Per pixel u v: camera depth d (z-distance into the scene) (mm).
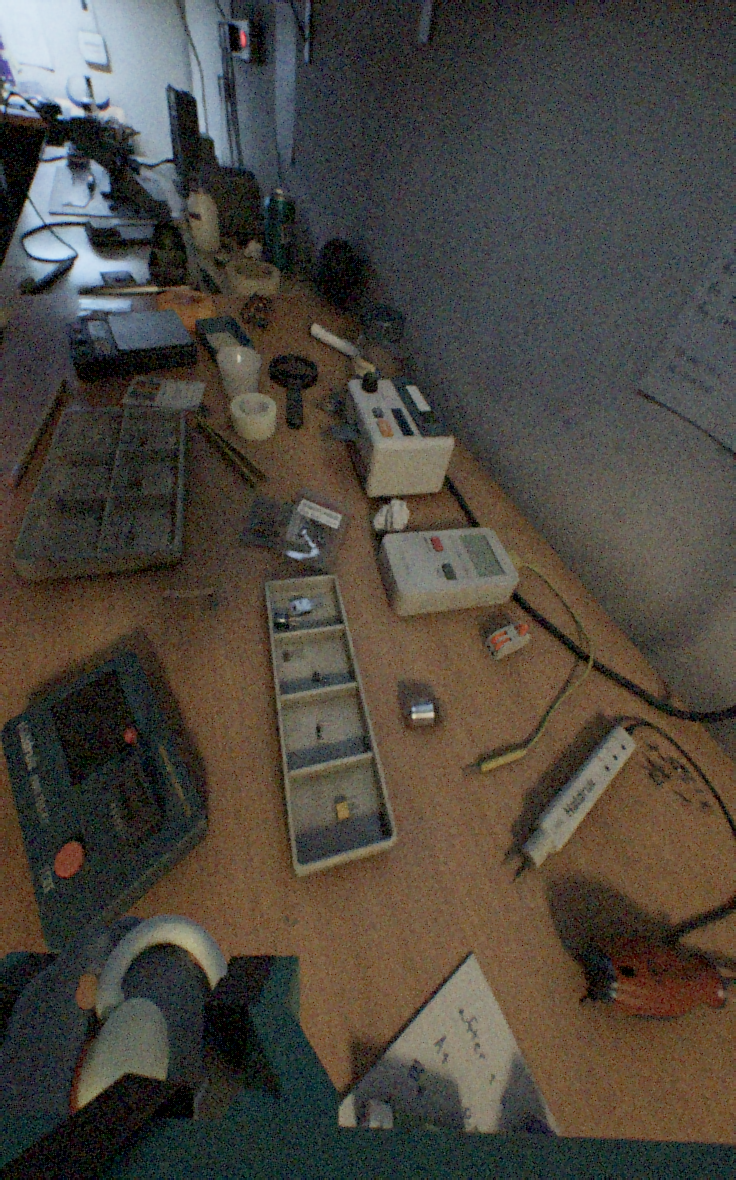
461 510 409
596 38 298
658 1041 188
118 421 405
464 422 507
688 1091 180
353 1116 161
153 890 196
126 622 280
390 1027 179
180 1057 76
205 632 284
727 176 246
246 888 201
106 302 571
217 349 507
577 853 232
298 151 837
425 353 557
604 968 181
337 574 334
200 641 280
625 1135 169
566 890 220
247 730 248
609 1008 193
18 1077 60
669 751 279
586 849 234
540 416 401
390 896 207
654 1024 192
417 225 524
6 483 344
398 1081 168
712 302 262
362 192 635
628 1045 186
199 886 199
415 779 244
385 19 512
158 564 307
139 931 80
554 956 202
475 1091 170
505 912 210
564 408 375
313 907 200
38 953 79
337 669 277
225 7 1131
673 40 258
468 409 496
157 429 413
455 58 420
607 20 289
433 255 506
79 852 180
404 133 516
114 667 236
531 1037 183
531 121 355
